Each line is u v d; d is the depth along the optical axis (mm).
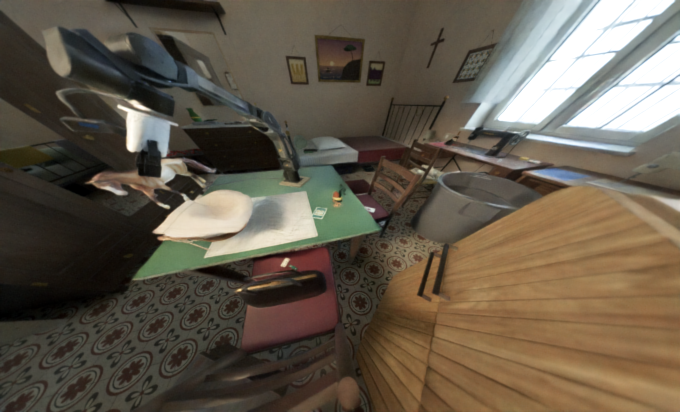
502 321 199
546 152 1098
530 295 189
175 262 429
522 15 973
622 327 117
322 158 1905
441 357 250
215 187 805
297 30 1649
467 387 188
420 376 266
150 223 1162
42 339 752
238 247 472
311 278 455
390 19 1750
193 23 1457
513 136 1072
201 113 2037
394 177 2329
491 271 269
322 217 591
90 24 1336
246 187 803
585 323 135
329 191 764
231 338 752
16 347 728
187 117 2036
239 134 1986
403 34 1881
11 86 713
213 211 503
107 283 849
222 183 844
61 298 786
